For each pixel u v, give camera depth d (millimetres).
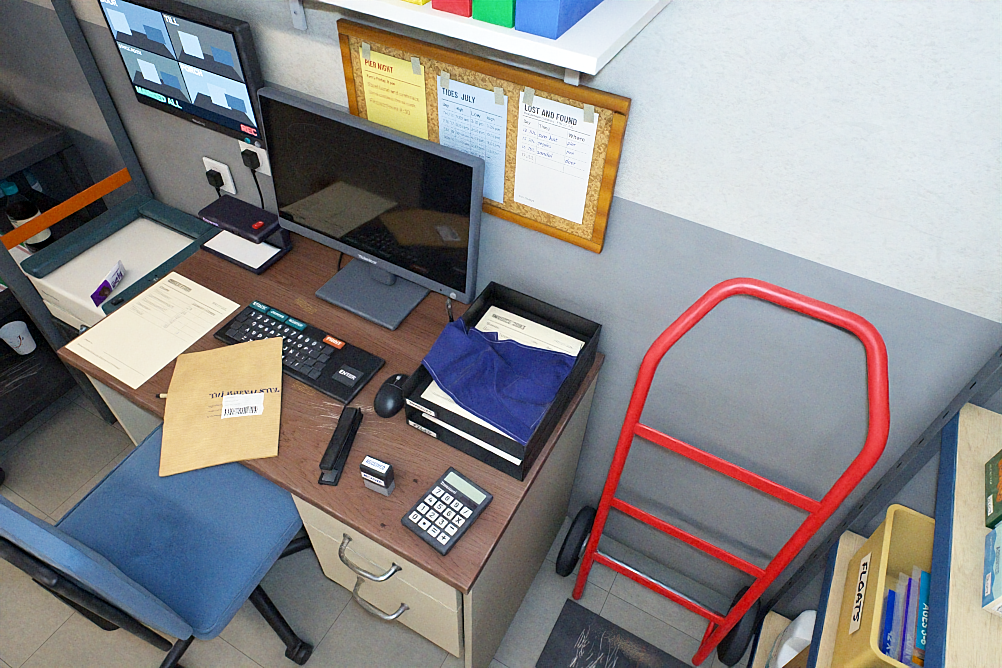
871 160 867
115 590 972
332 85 1266
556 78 1009
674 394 1352
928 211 873
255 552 1342
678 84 929
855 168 883
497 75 1044
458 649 1285
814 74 834
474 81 1078
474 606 1146
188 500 1419
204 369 1292
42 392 1932
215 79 1332
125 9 1330
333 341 1347
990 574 789
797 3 793
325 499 1116
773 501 1415
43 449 2013
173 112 1482
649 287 1199
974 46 735
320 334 1365
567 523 1905
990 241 858
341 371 1292
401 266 1355
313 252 1568
